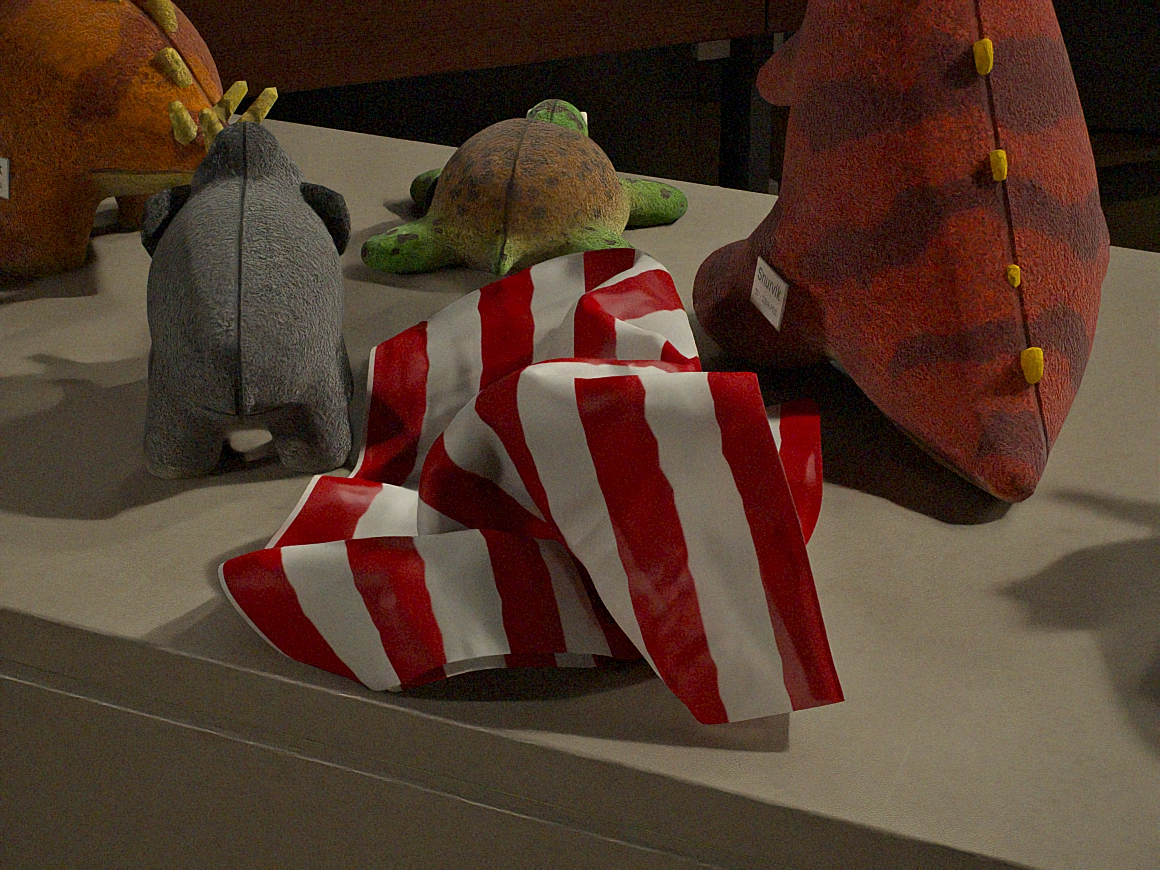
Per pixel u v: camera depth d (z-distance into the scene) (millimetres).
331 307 788
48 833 739
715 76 5283
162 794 712
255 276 771
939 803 620
